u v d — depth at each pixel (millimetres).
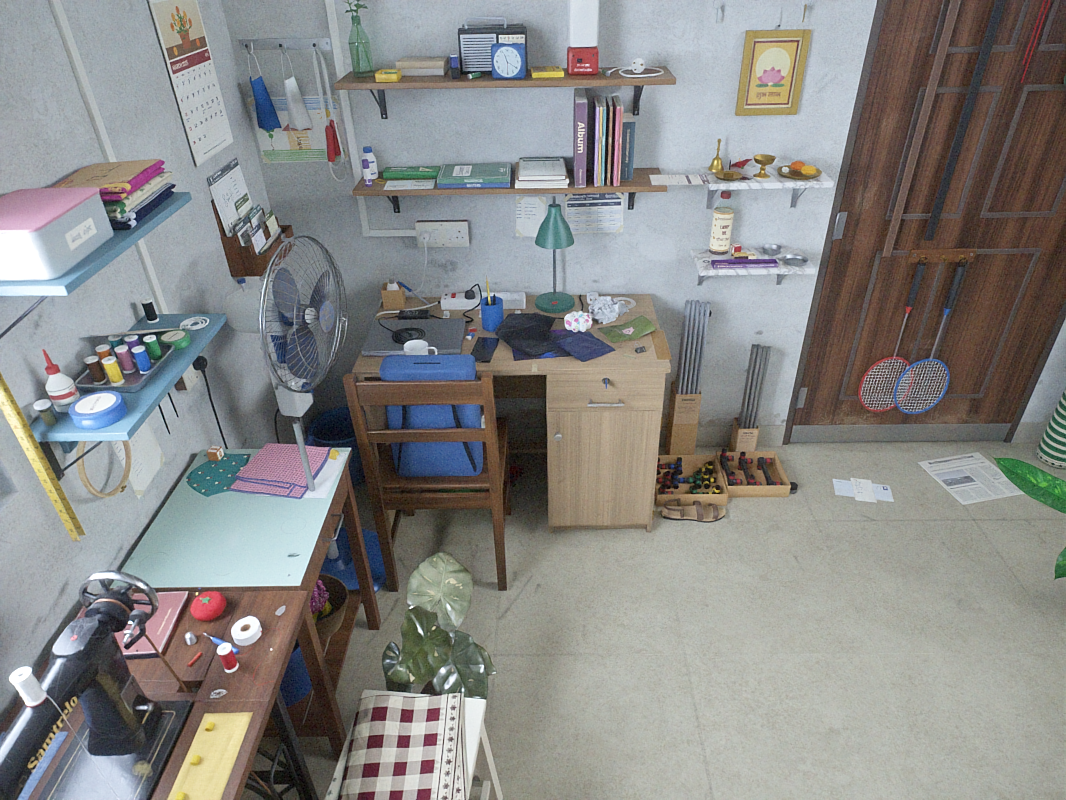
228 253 2200
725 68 2310
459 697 1636
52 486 1436
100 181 1400
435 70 2216
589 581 2513
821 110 2381
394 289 2624
